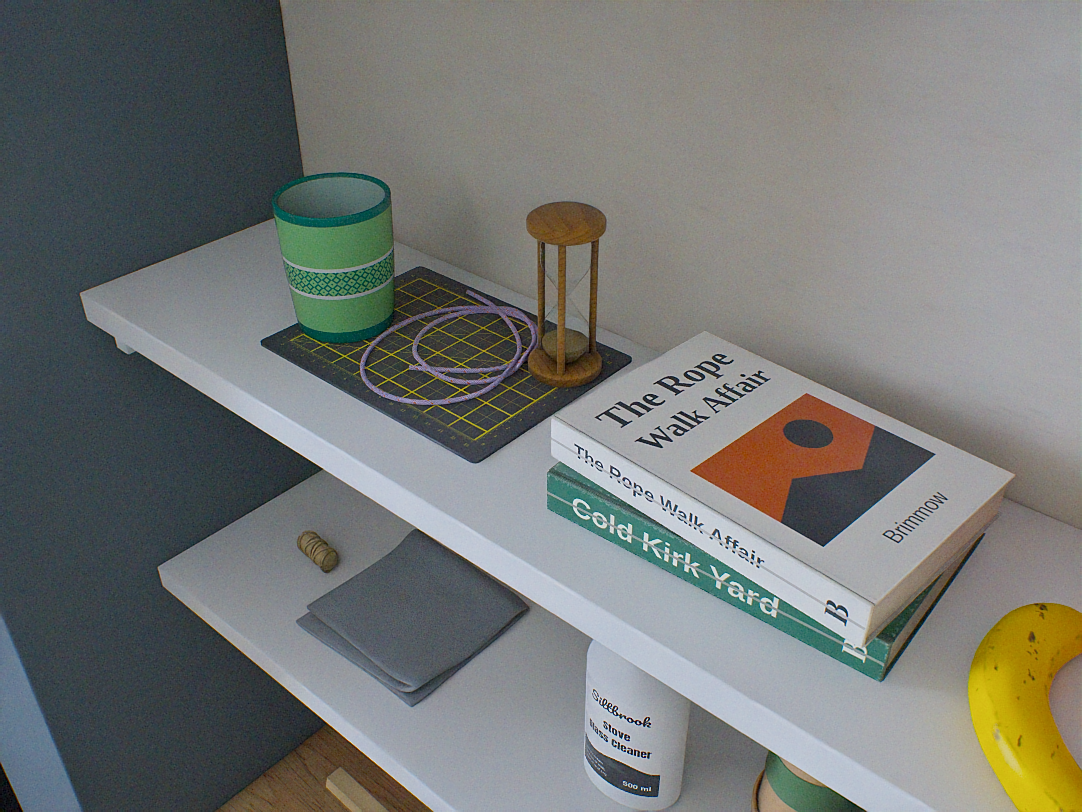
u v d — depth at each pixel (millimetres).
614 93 745
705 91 694
